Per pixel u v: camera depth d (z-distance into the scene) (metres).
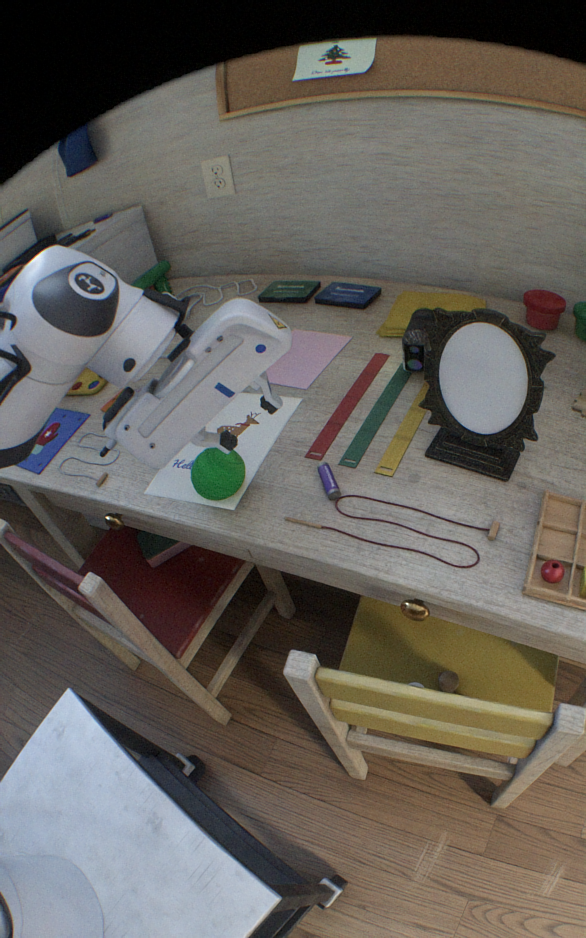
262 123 0.553
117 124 0.457
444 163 0.606
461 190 0.653
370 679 0.533
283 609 1.117
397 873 0.926
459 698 0.521
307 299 0.815
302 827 0.969
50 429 0.721
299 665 0.530
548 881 0.903
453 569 0.565
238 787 1.005
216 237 0.855
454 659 0.781
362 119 0.536
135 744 0.763
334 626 1.147
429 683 0.767
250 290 0.862
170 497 0.629
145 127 0.509
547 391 0.686
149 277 0.759
